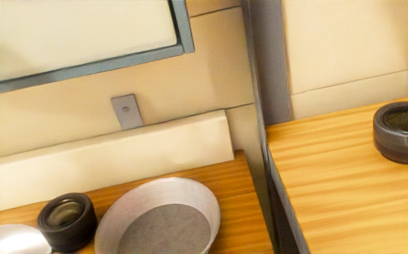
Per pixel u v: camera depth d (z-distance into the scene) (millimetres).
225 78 398
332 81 414
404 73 417
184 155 422
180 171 436
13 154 424
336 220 297
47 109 398
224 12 361
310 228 295
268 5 338
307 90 417
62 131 414
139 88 395
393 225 285
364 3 370
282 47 361
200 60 384
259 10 340
